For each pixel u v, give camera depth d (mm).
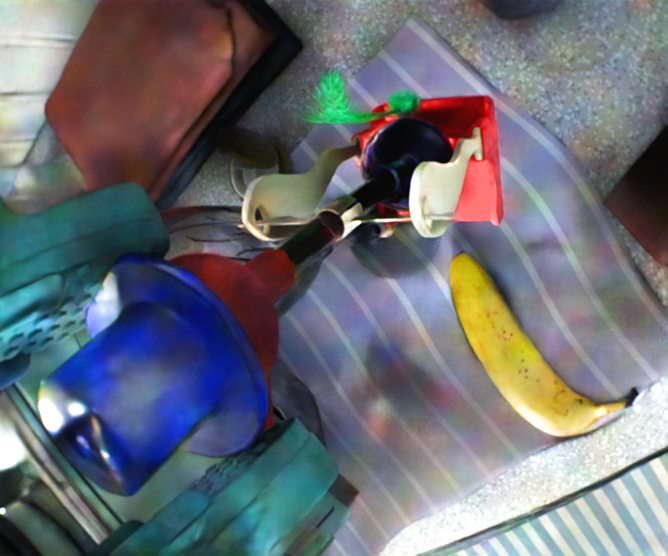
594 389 361
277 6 380
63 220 60
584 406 342
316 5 368
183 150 399
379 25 354
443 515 438
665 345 334
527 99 331
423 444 426
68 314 73
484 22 326
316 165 160
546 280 357
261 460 68
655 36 285
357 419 445
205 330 70
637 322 338
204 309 68
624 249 330
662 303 329
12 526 231
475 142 165
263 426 75
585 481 381
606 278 340
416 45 347
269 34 343
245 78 378
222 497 61
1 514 238
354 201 129
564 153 330
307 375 453
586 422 341
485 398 395
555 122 328
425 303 396
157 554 51
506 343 342
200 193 452
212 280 75
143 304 71
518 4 262
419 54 348
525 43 320
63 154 521
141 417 60
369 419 440
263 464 67
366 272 408
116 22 391
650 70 293
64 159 522
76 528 245
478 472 413
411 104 162
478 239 368
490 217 214
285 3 376
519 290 366
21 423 257
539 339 369
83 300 71
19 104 470
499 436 398
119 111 411
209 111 380
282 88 397
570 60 312
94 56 407
